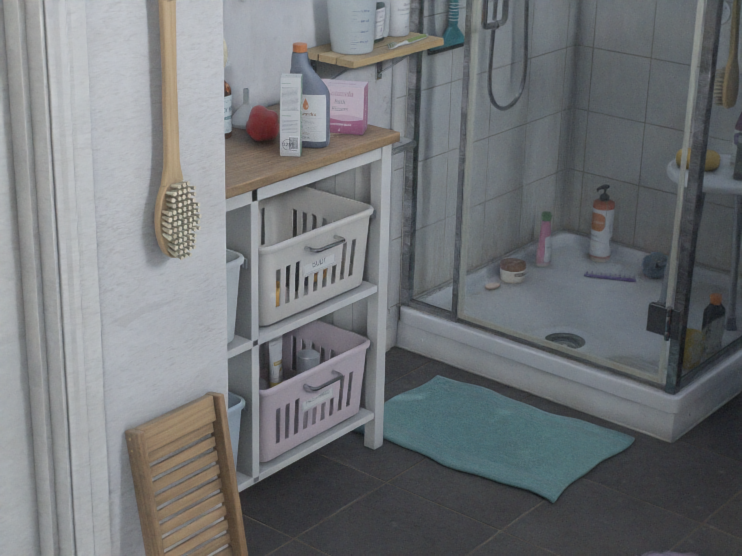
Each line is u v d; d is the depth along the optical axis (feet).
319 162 10.387
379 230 11.273
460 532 10.817
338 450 11.950
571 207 15.763
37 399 7.129
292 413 11.030
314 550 10.542
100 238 6.995
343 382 11.460
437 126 13.551
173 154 7.101
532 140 14.951
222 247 7.699
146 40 6.909
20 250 6.880
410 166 13.247
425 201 13.703
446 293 14.239
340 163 10.686
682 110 14.600
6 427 7.106
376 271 11.410
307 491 11.321
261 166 10.160
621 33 14.800
